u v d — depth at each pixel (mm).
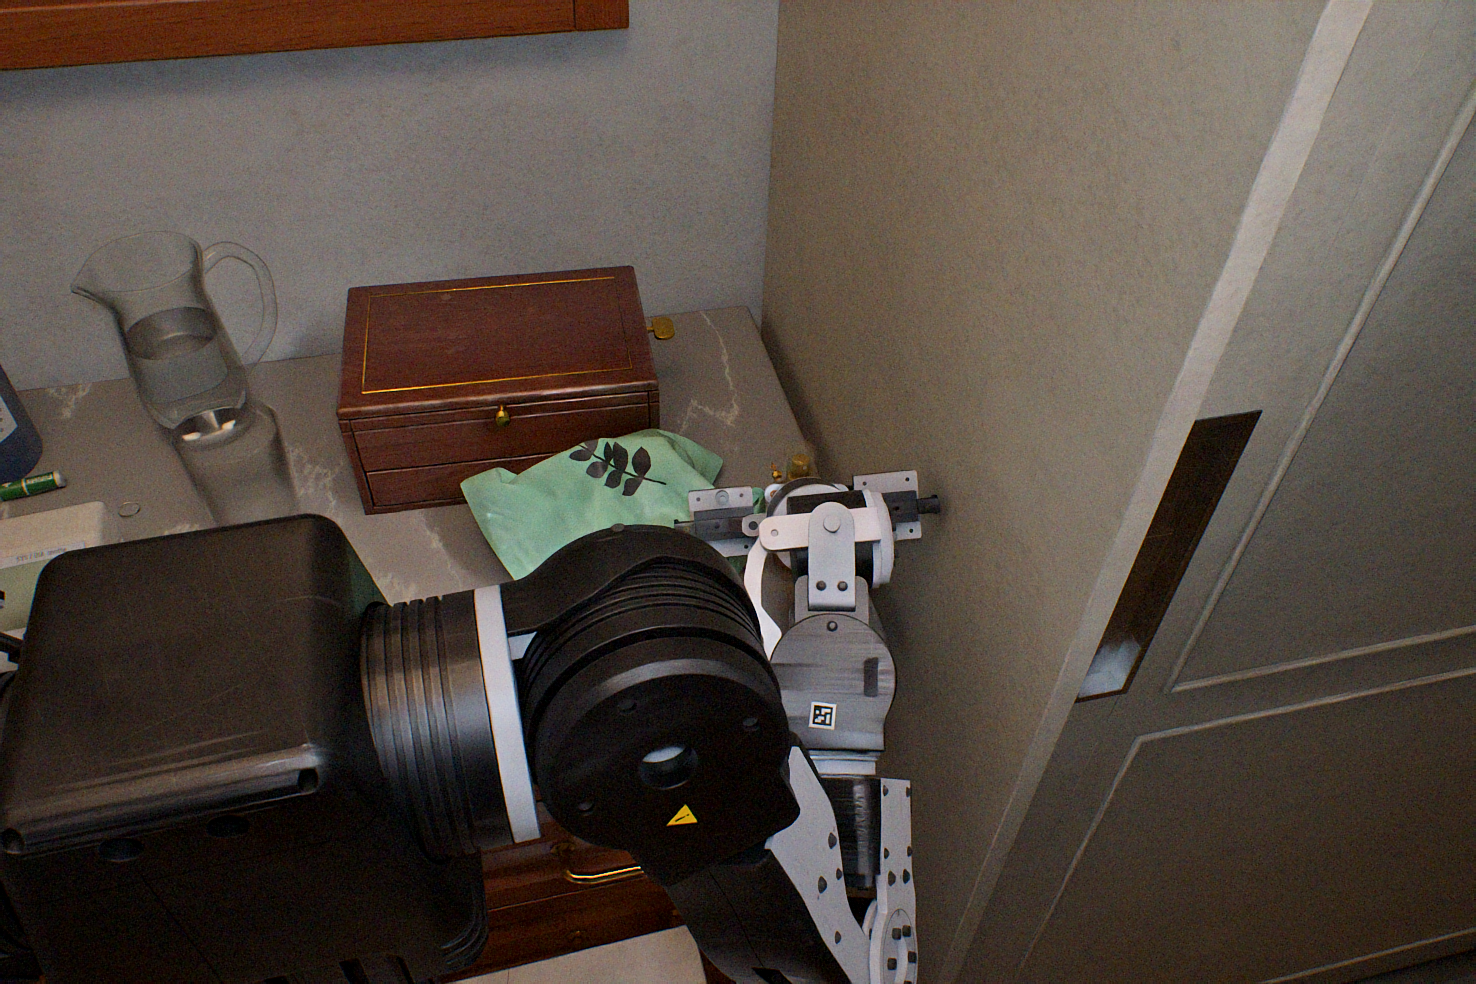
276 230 1000
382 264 1048
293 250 1017
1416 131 466
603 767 397
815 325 985
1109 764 819
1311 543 672
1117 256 498
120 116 900
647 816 416
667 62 977
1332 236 497
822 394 995
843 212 863
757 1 958
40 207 936
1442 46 439
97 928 355
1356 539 681
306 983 480
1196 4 420
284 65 903
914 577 826
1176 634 710
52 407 1014
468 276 1079
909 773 909
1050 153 542
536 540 837
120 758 332
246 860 350
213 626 367
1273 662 768
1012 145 579
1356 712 858
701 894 484
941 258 690
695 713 395
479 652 395
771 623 588
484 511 832
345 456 980
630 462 863
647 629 396
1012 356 615
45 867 326
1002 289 614
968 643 741
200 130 923
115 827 324
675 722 395
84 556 387
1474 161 486
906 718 895
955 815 815
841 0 798
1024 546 635
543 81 962
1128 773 838
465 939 431
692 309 1170
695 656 388
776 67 985
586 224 1070
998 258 614
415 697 382
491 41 928
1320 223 490
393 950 417
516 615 418
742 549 750
